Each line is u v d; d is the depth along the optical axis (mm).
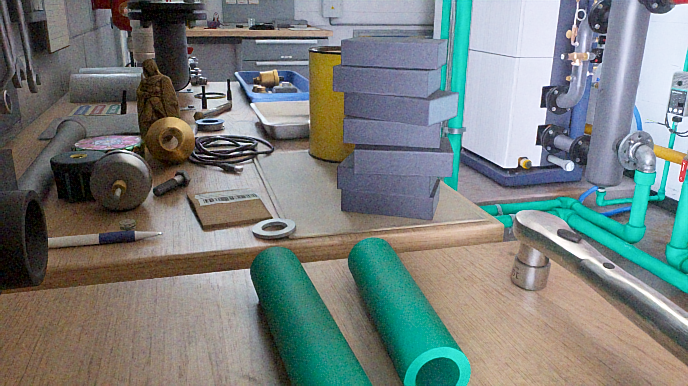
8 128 897
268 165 805
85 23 1763
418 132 586
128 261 515
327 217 615
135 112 1174
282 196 679
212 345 389
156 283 472
